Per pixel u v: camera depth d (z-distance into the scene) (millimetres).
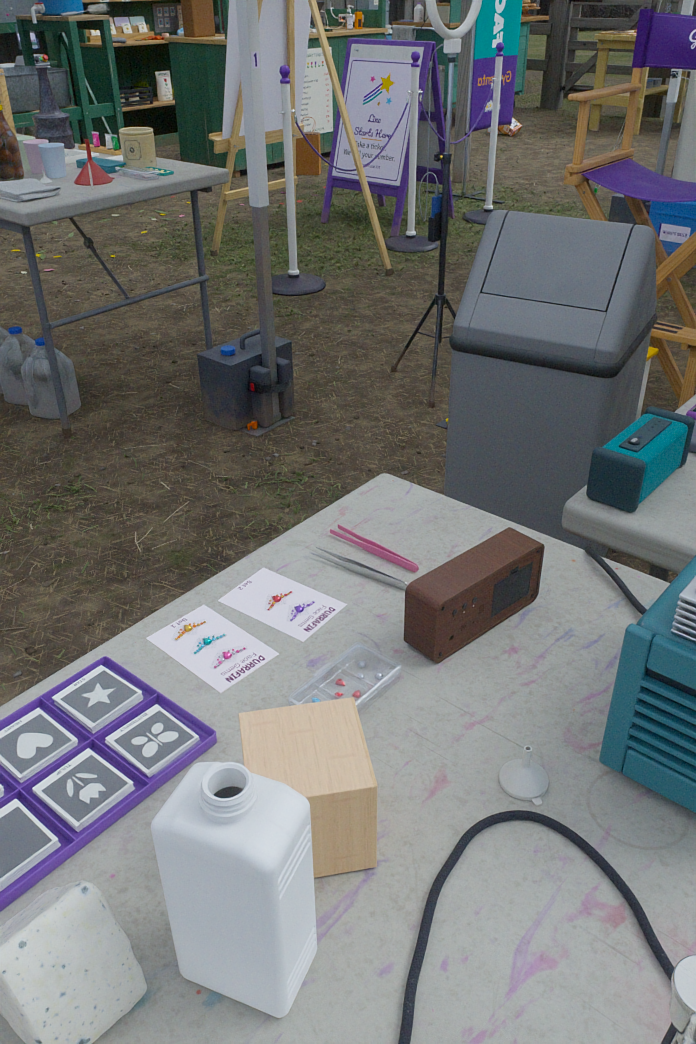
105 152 3078
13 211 2370
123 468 2650
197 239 2963
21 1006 469
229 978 516
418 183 6220
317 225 5201
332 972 547
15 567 2210
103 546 2288
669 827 638
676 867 609
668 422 1058
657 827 638
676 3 8389
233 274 4361
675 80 4424
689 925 572
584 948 559
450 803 658
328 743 595
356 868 605
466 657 798
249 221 5298
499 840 629
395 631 830
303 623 840
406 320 3763
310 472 2620
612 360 1688
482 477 1954
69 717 735
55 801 649
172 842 463
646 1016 522
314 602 867
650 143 7595
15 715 727
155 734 709
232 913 476
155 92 7905
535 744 707
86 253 4713
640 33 2797
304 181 6311
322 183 6246
